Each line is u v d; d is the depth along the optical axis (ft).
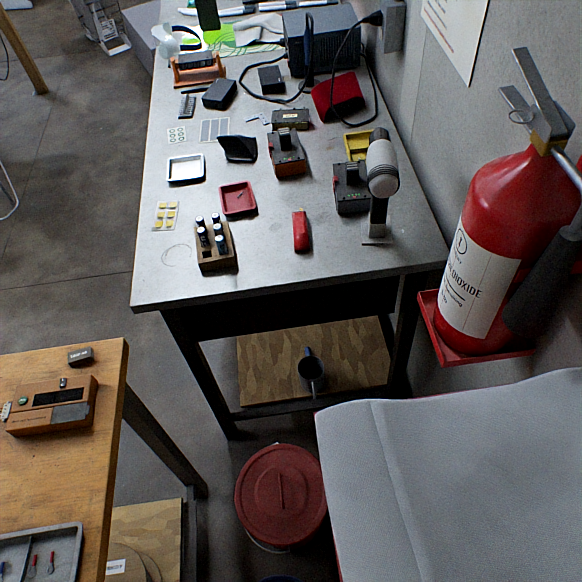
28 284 7.505
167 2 6.350
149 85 10.892
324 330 5.833
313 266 3.389
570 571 1.544
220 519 5.185
